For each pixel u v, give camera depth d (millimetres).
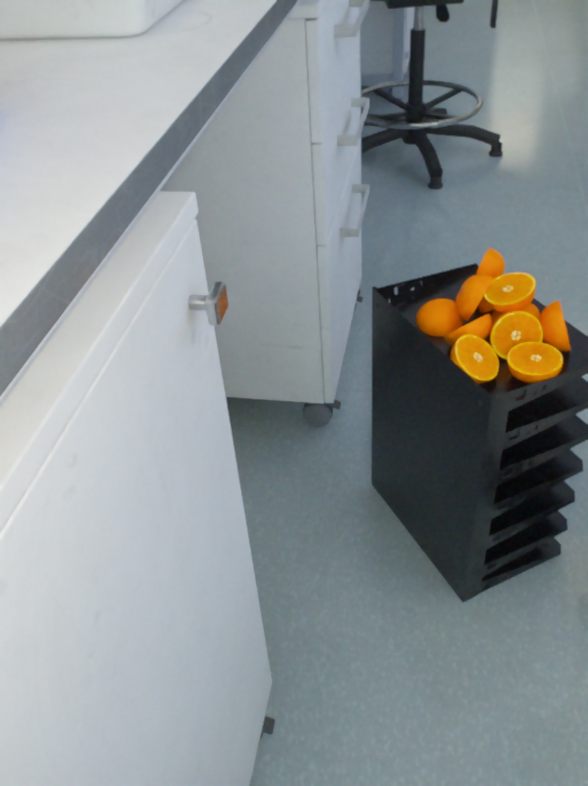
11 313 299
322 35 1079
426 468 1175
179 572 598
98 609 450
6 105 505
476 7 4224
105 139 442
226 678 774
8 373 298
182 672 624
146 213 543
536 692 1088
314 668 1140
